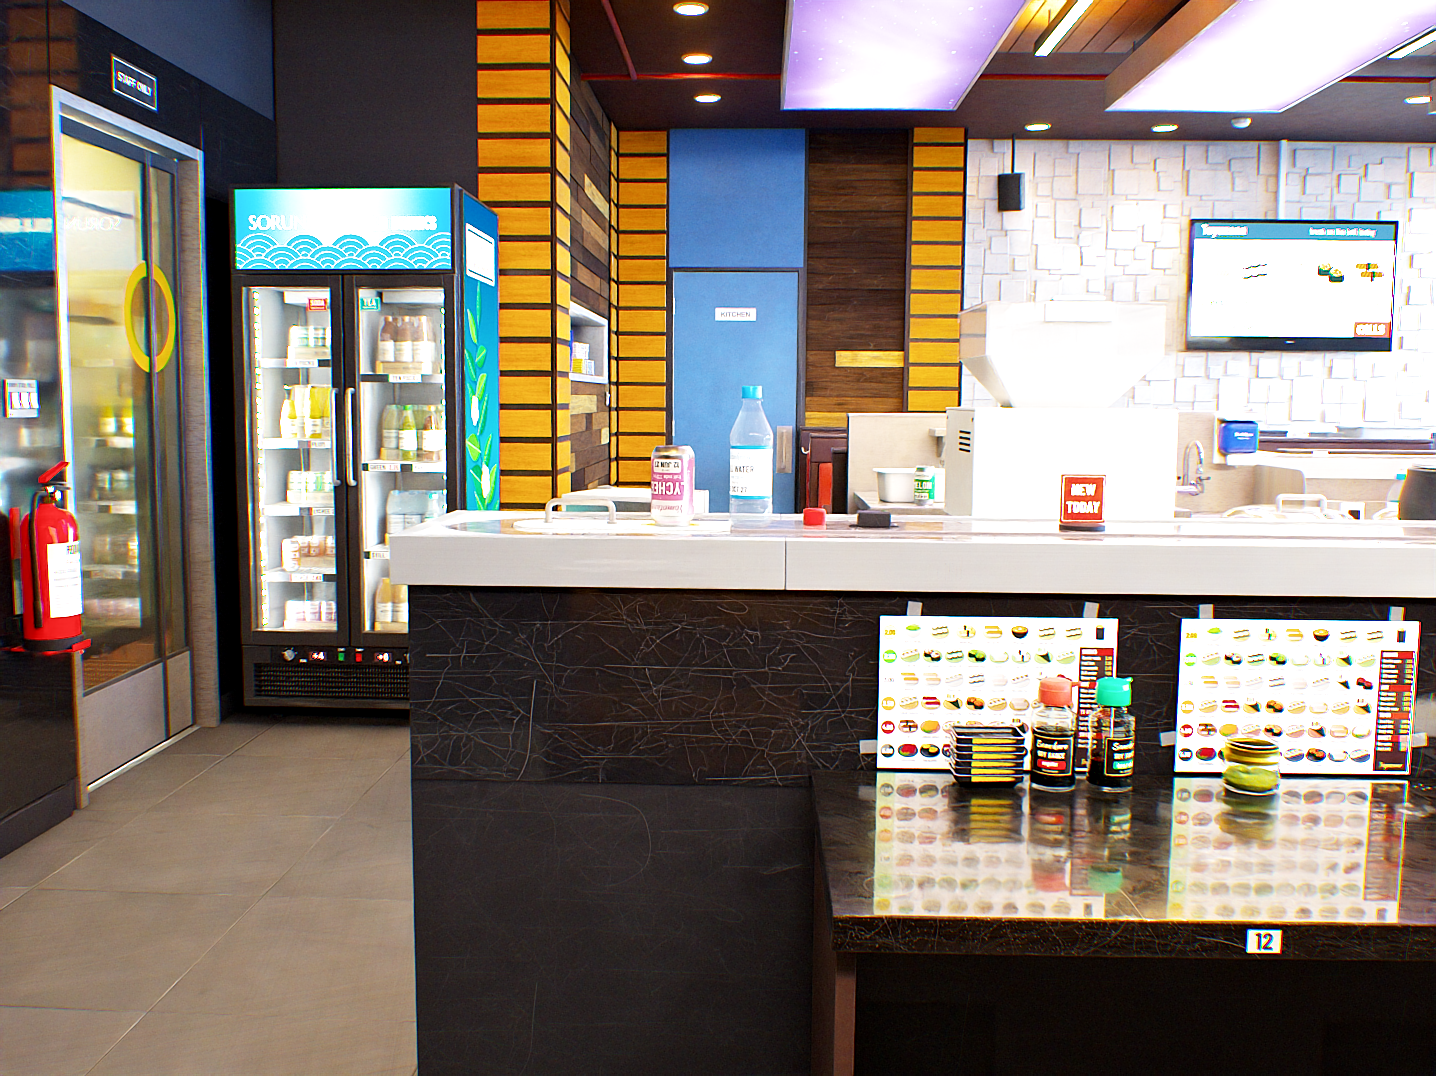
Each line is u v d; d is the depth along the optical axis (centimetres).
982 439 222.0
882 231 814.7
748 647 178.1
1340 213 831.5
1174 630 175.3
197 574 466.2
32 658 350.6
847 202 813.4
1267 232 825.4
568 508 512.6
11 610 340.3
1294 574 171.8
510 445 533.9
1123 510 222.6
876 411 826.2
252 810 377.5
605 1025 184.9
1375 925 125.5
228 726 473.3
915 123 792.8
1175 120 774.2
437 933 184.6
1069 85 691.8
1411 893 133.2
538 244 525.1
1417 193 827.8
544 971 184.5
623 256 822.2
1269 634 173.7
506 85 518.9
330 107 522.8
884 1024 183.1
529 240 526.0
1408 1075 180.5
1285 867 140.9
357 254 455.9
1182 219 838.3
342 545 465.8
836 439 657.4
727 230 818.4
